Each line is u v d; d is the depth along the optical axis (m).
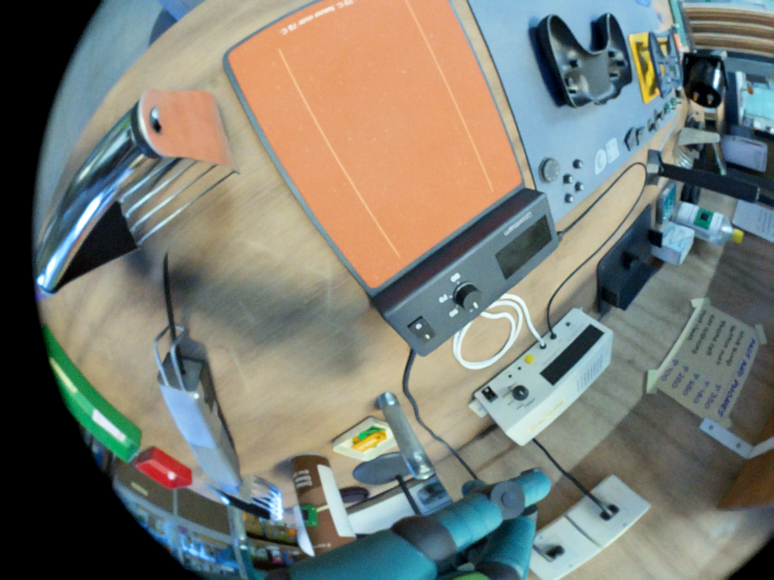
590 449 0.298
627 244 0.404
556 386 0.285
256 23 0.100
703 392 0.264
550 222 0.237
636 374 0.362
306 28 0.114
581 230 0.324
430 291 0.195
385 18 0.136
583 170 0.288
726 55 0.576
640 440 0.269
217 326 0.145
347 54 0.135
